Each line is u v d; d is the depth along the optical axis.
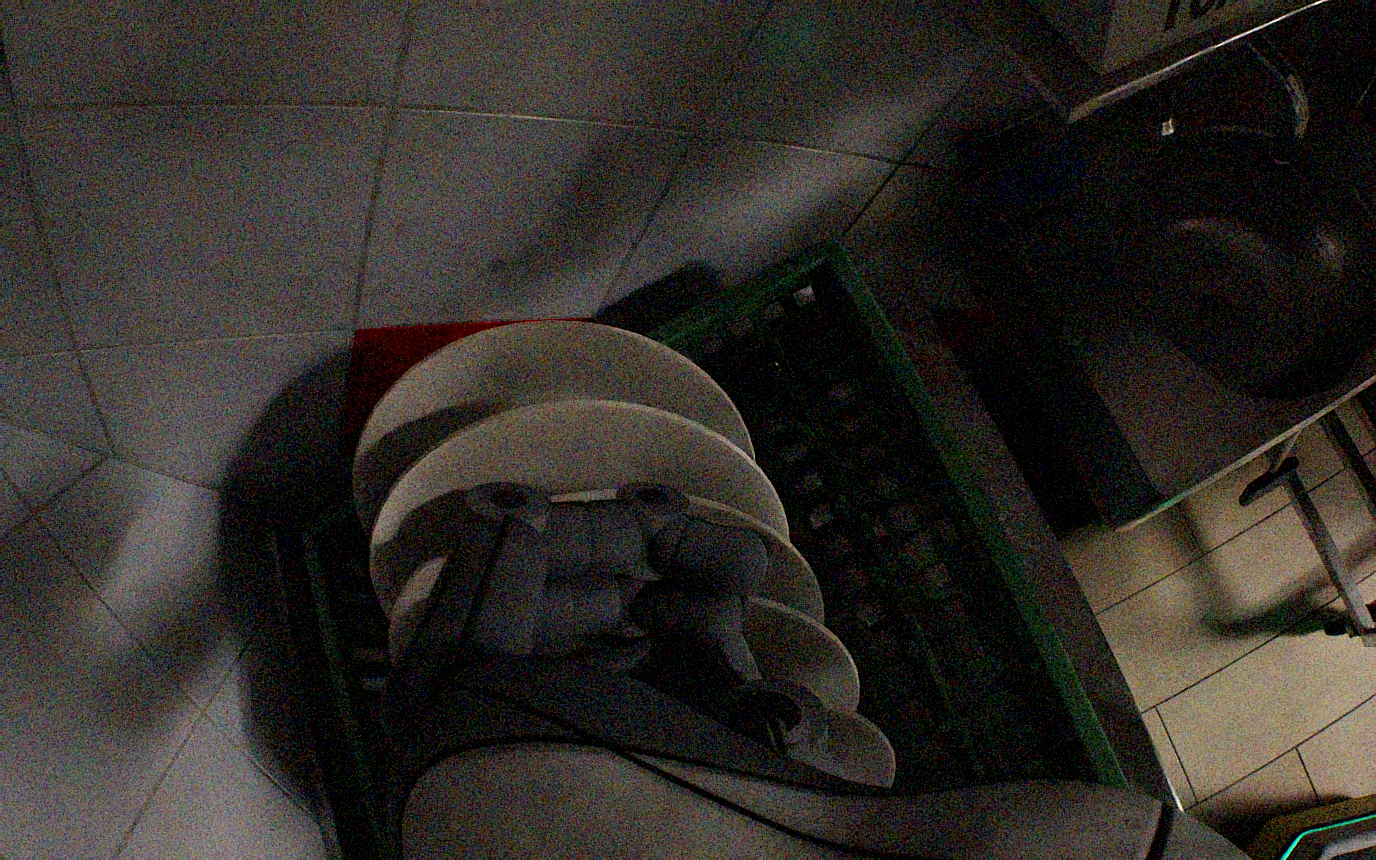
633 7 0.385
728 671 0.150
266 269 0.447
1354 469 0.897
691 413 0.481
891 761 0.406
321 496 0.732
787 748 0.127
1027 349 0.678
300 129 0.370
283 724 0.587
